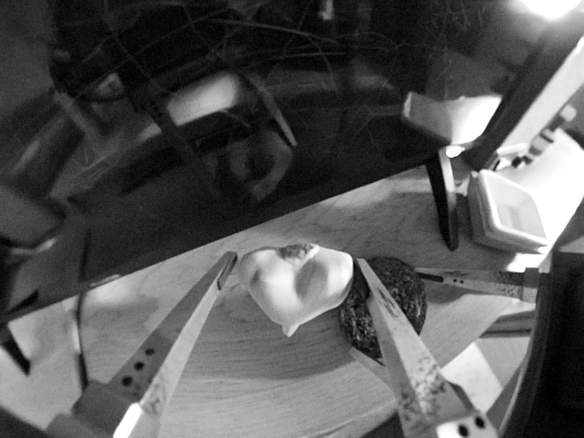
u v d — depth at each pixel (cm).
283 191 13.3
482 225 15.9
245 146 9.3
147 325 17.5
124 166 7.0
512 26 5.1
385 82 8.2
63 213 6.7
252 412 13.0
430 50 6.7
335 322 16.9
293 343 16.3
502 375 38.2
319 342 16.1
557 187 20.0
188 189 10.0
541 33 5.3
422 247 19.2
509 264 16.1
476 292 15.6
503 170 23.2
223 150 9.0
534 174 22.1
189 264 20.9
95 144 5.5
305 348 16.0
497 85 9.7
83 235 8.6
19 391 10.5
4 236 5.0
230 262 11.2
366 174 15.2
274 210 14.9
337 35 5.7
